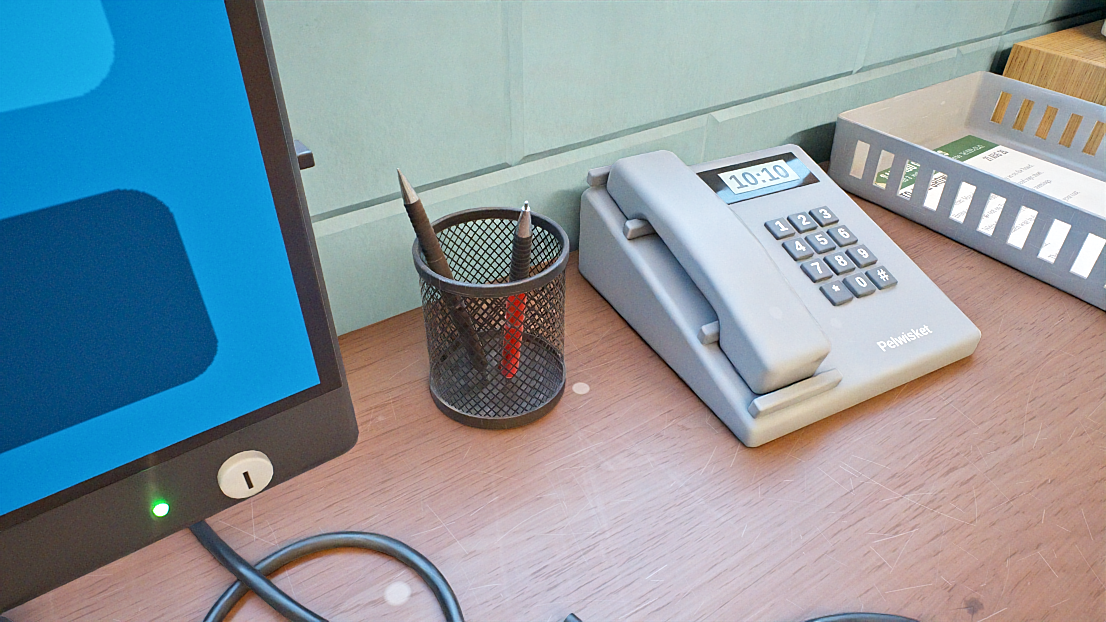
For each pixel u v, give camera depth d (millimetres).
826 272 439
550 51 465
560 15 456
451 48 423
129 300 165
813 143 694
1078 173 656
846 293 430
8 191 138
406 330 460
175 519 206
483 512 342
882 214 593
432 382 403
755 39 571
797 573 315
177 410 187
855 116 621
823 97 665
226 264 175
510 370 363
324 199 425
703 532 333
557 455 373
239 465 206
